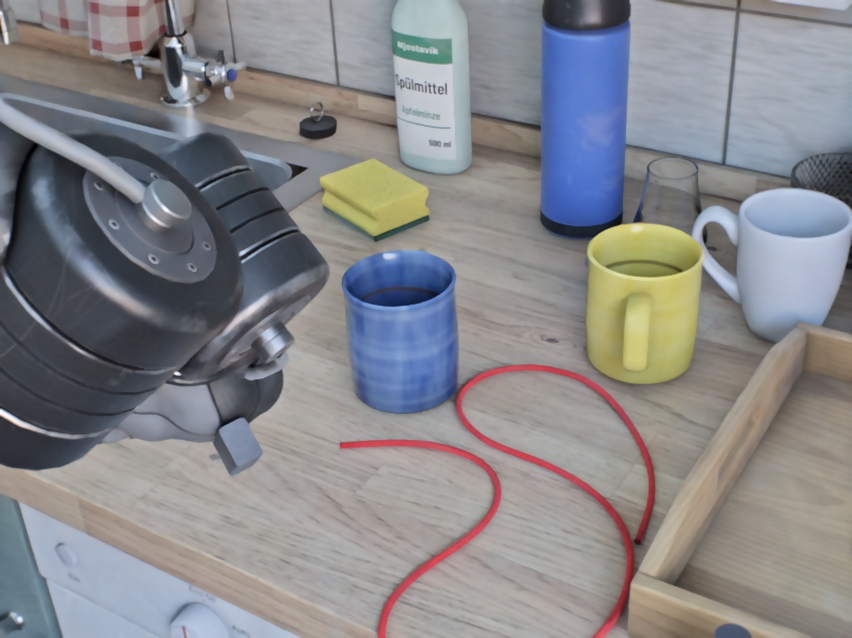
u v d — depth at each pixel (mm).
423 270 915
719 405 892
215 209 417
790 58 1071
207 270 386
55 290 353
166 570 823
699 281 890
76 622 1010
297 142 1325
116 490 843
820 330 889
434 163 1232
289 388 936
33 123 360
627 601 733
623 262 945
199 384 559
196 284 379
